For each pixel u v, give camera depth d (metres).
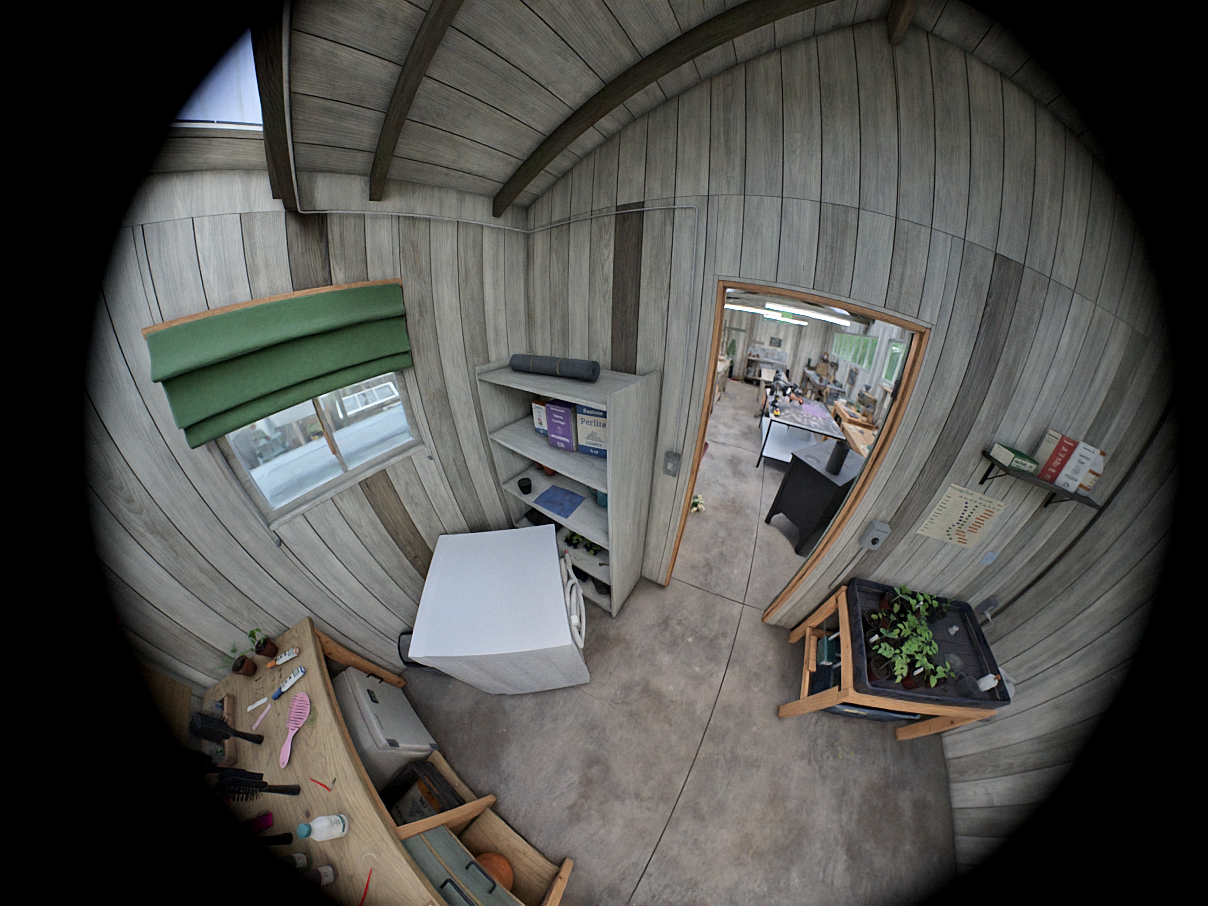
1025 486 0.334
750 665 1.127
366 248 0.499
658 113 0.580
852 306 0.618
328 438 0.533
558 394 0.865
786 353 6.741
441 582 0.781
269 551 0.332
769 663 1.116
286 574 0.379
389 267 0.608
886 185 0.372
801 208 0.563
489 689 0.802
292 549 0.417
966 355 0.423
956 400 0.489
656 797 0.504
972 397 0.445
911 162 0.283
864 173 0.392
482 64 0.236
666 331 1.012
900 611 0.691
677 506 1.348
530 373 1.121
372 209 0.450
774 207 0.606
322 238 0.349
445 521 1.140
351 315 0.505
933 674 0.366
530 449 1.158
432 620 0.628
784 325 6.475
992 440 0.419
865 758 0.429
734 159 0.578
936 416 0.554
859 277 0.565
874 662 0.519
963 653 0.387
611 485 0.913
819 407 3.436
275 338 0.296
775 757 0.602
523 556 0.985
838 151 0.397
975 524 0.510
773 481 2.955
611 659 1.210
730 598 1.606
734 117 0.487
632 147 0.699
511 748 0.651
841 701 0.517
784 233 0.634
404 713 0.556
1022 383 0.296
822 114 0.349
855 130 0.326
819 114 0.354
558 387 0.931
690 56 0.307
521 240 1.108
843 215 0.501
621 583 1.382
